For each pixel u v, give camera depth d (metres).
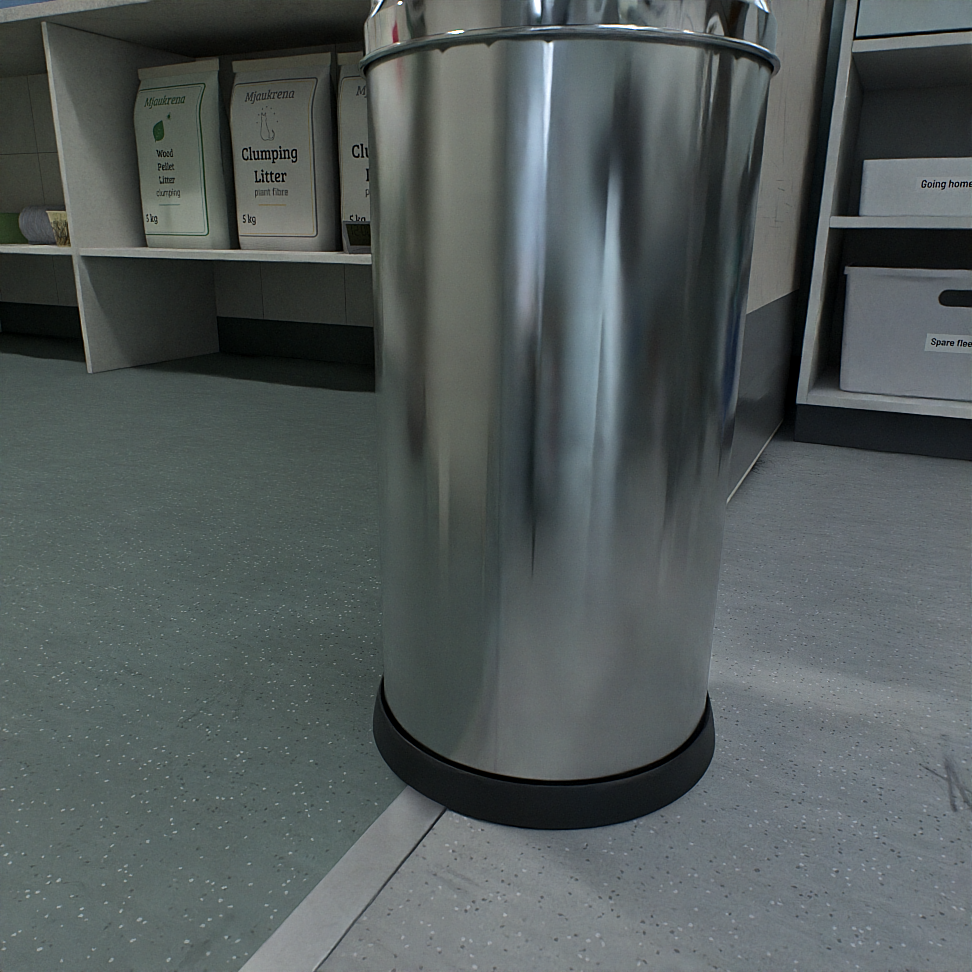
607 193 0.431
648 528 0.497
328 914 0.469
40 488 1.231
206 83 2.009
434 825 0.543
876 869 0.509
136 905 0.476
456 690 0.539
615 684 0.523
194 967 0.437
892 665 0.751
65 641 0.778
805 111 1.316
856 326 1.460
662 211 0.441
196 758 0.609
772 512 1.159
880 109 1.666
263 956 0.442
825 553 1.013
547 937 0.458
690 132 0.435
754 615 0.846
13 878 0.495
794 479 1.317
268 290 2.466
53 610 0.841
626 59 0.413
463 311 0.464
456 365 0.476
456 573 0.514
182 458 1.399
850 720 0.665
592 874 0.503
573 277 0.443
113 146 2.161
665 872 0.505
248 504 1.169
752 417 1.255
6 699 0.682
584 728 0.528
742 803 0.567
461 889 0.490
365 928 0.462
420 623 0.546
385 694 0.624
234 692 0.696
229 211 2.121
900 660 0.760
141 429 1.596
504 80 0.421
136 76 2.193
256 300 2.496
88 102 2.079
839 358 1.821
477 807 0.546
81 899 0.480
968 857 0.520
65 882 0.492
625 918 0.471
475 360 0.469
